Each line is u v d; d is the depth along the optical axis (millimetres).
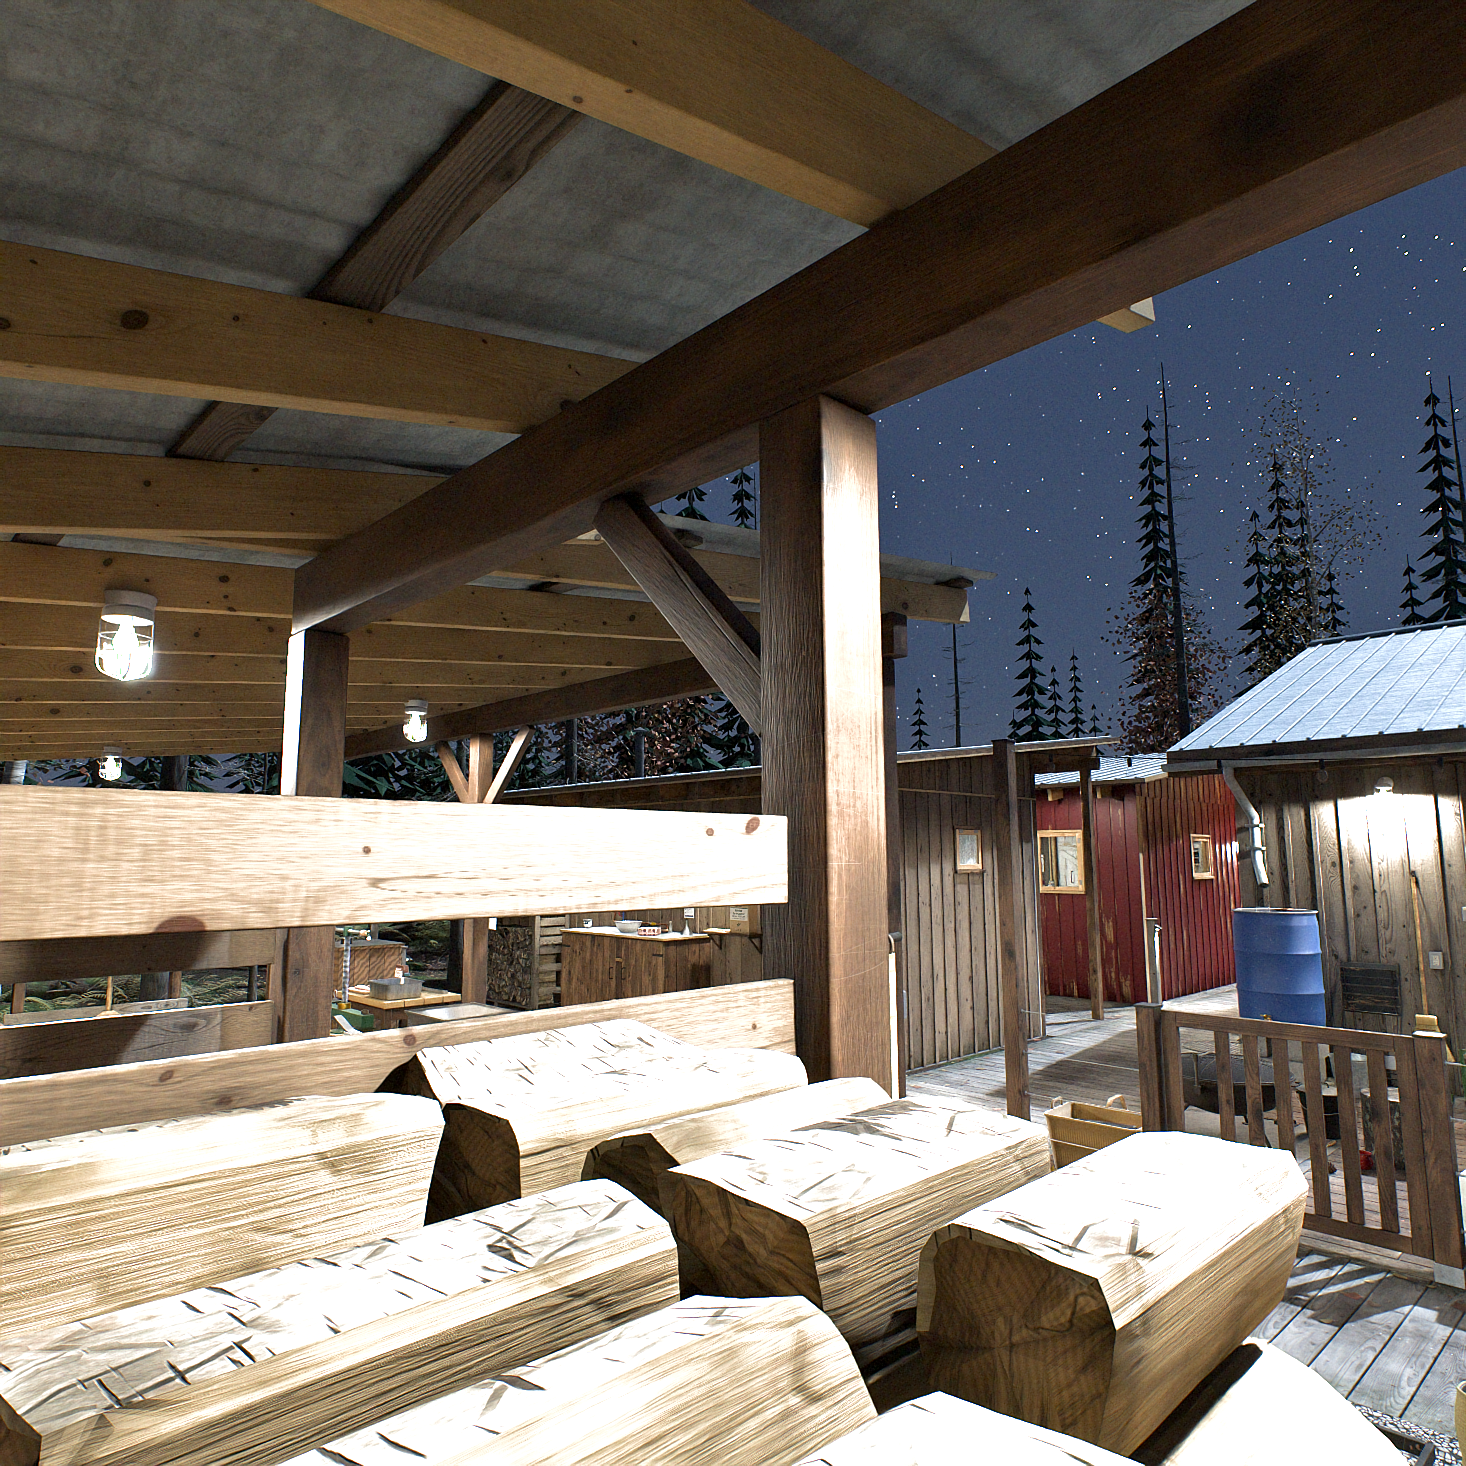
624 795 9605
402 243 1037
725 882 812
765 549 945
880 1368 397
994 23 876
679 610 1069
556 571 2222
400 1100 447
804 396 933
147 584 2176
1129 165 709
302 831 577
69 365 940
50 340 931
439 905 634
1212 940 12274
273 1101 529
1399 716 7140
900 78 926
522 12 599
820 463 903
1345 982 7180
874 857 896
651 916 9637
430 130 899
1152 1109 4617
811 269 940
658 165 1007
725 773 8508
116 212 966
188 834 535
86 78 772
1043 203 759
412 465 1915
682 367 1074
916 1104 480
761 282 1324
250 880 555
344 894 591
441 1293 245
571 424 1229
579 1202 317
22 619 2507
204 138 876
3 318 906
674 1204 398
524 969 10462
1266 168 639
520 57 611
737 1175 371
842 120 827
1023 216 771
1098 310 783
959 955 8177
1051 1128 5166
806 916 865
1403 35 587
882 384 903
